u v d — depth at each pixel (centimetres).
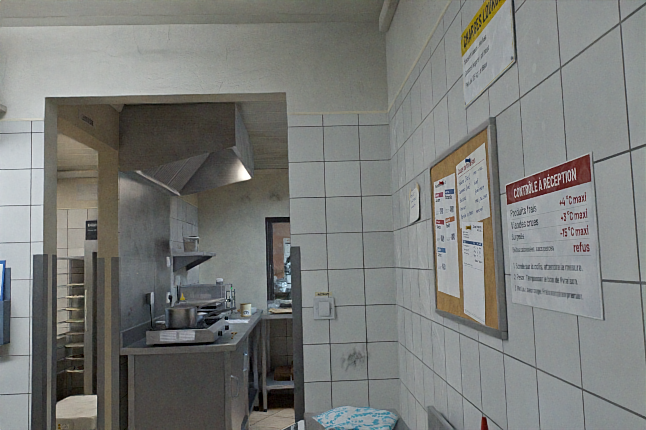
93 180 572.4
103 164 339.8
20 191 225.8
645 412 61.6
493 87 106.7
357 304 227.1
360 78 235.1
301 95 233.6
